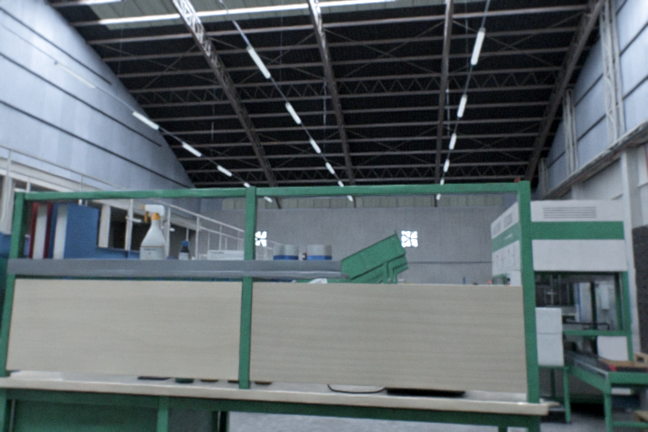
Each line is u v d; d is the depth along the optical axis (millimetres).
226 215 33269
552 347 4993
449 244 30641
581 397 5413
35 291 1964
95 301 1916
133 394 1859
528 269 1678
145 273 1898
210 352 1814
